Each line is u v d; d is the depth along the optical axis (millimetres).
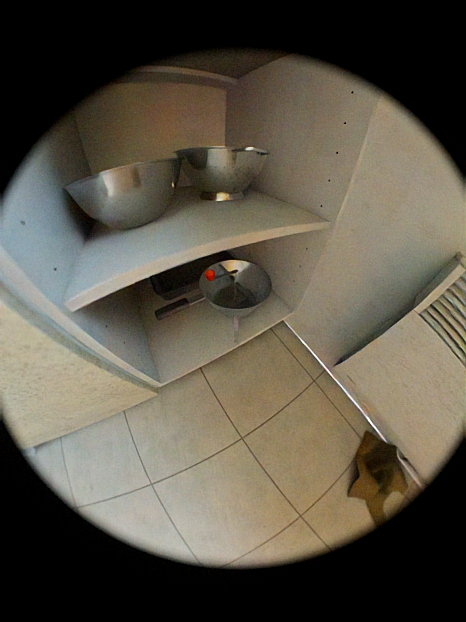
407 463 238
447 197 99
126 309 368
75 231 178
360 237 274
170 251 175
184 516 218
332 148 205
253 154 231
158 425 388
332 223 303
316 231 351
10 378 78
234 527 207
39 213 89
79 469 231
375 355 265
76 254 172
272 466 331
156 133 308
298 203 353
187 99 260
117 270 151
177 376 397
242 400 466
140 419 390
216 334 489
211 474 311
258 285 515
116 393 246
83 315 156
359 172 204
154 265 167
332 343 474
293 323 628
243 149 196
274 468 327
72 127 141
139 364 294
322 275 416
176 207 300
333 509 220
